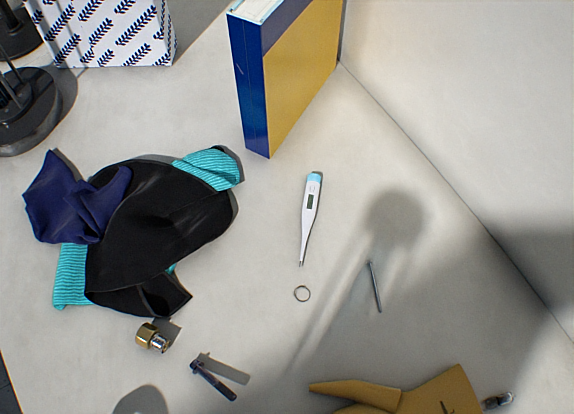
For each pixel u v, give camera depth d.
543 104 0.393
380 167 0.621
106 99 0.680
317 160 0.626
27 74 0.665
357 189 0.605
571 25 0.321
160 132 0.649
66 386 0.483
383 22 0.558
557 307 0.507
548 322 0.516
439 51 0.493
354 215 0.588
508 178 0.492
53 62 0.724
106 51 0.679
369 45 0.615
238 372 0.497
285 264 0.557
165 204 0.563
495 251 0.563
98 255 0.545
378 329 0.519
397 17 0.527
